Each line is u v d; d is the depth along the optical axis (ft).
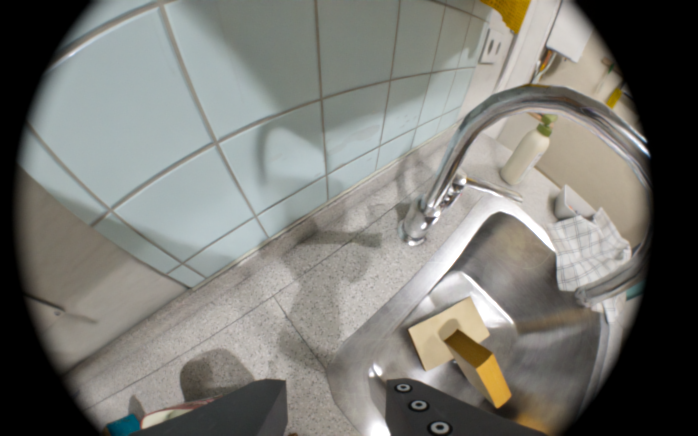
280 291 0.857
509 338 1.202
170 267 0.559
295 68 0.430
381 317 0.774
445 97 1.020
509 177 1.185
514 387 0.828
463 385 1.060
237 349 0.697
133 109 0.255
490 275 1.391
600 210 0.842
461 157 0.558
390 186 1.212
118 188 0.314
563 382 0.526
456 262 1.549
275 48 0.364
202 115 0.367
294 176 0.700
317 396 0.596
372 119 0.757
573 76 2.885
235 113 0.418
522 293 1.168
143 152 0.319
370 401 0.574
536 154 0.938
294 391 0.606
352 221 1.069
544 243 0.924
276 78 0.421
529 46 2.390
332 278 0.891
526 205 1.102
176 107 0.316
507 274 1.253
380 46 0.521
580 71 2.614
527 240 1.029
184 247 0.558
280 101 0.473
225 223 0.623
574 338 0.673
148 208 0.399
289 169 0.662
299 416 0.545
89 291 0.369
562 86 0.228
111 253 0.390
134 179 0.334
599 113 0.176
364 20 0.424
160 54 0.229
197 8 0.213
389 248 0.970
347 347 0.708
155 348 0.649
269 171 0.611
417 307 1.465
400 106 0.811
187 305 0.704
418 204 0.820
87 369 0.413
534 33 2.122
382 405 0.710
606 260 0.645
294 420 0.534
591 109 0.187
